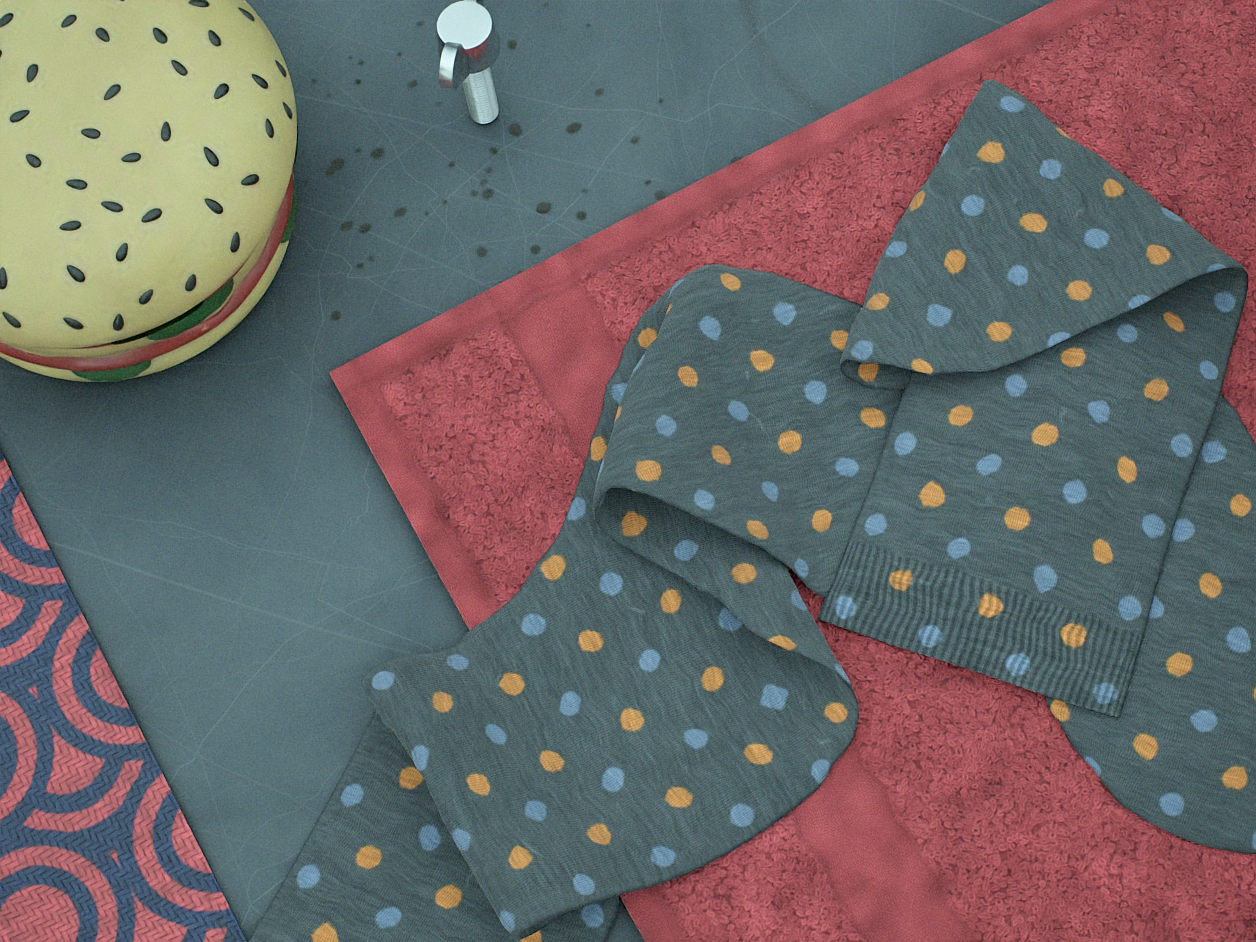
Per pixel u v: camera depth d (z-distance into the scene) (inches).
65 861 26.89
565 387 28.19
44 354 27.93
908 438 27.48
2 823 27.06
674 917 26.26
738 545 27.08
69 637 27.68
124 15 27.06
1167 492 27.22
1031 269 27.60
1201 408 27.42
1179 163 28.67
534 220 29.07
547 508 27.75
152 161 26.50
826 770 26.59
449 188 29.26
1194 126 28.80
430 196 29.24
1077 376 27.27
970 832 26.37
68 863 26.88
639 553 27.25
